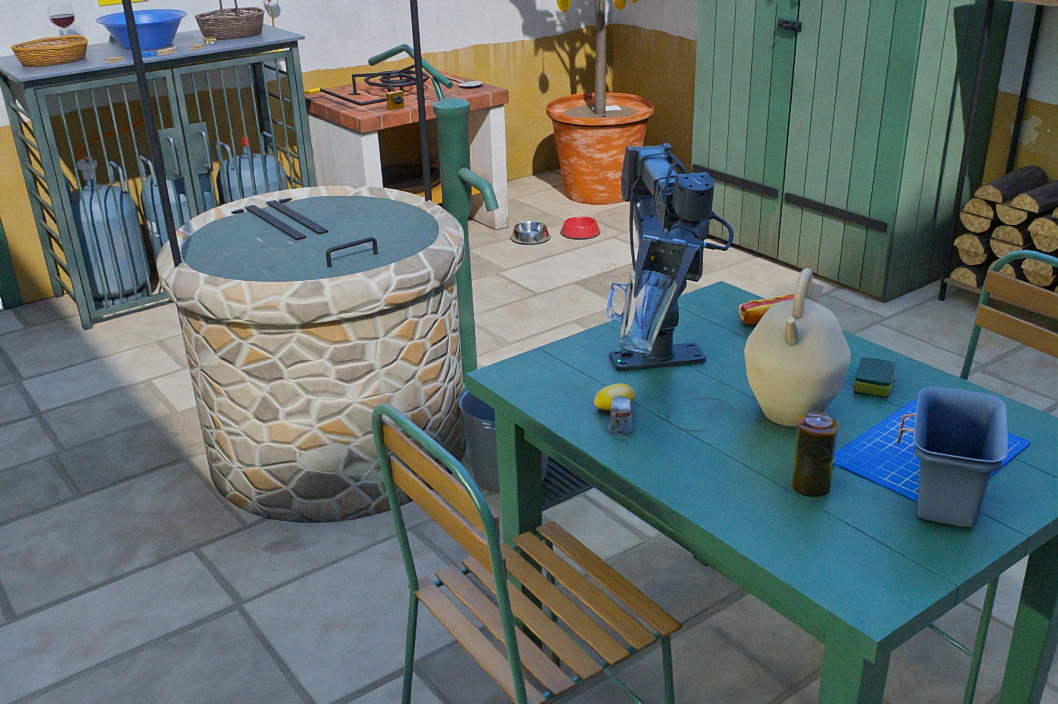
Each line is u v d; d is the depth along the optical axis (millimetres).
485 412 3168
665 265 1768
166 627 2586
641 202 2088
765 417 1939
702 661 2431
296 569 2773
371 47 4936
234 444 2909
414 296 2750
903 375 2066
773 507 1688
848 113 3992
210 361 2813
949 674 2370
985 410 1702
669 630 1859
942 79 3842
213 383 2849
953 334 3893
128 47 4048
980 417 1710
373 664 2451
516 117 5583
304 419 2799
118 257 4185
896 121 3835
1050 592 1906
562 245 4815
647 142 5817
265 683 2407
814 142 4163
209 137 4622
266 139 4748
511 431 2125
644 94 5721
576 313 4150
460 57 5248
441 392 3005
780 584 1534
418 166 5083
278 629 2567
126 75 3899
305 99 4706
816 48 4021
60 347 4011
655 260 1771
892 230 4003
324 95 4738
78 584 2743
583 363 2151
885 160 3922
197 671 2448
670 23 5403
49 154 3831
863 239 4111
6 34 4002
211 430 2971
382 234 2979
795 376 1813
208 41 4120
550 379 2094
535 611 1914
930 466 1583
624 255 4685
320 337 2695
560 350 2206
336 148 4622
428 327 2875
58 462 3286
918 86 3769
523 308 4206
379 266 2765
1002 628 2498
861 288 4191
